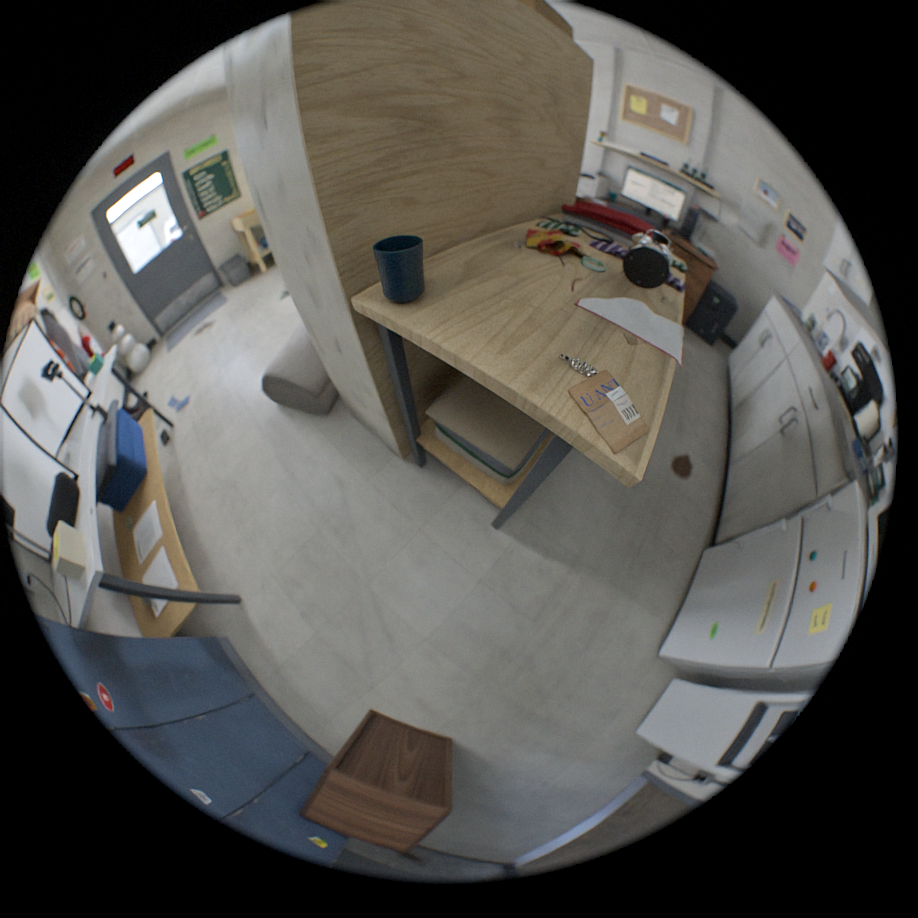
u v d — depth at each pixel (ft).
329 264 1.336
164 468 3.686
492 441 2.300
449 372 3.237
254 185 1.116
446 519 3.370
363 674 2.347
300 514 3.385
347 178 0.942
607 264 1.794
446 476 3.664
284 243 1.513
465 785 1.381
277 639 2.472
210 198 4.669
